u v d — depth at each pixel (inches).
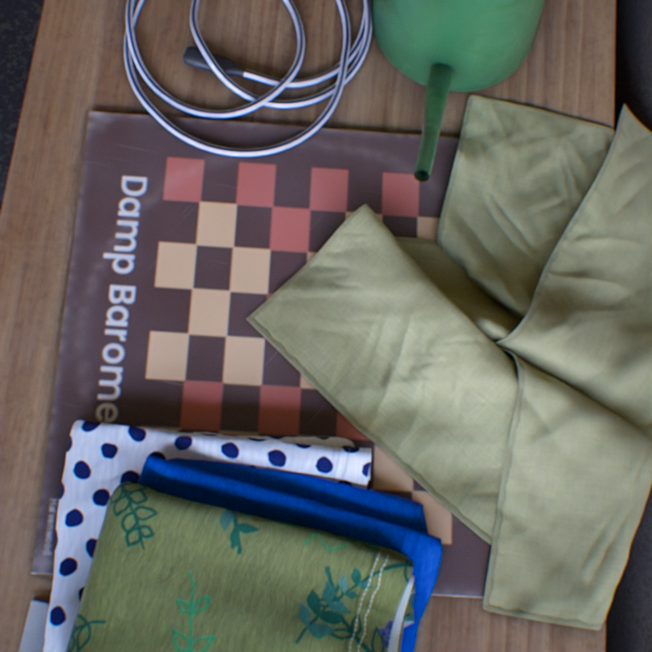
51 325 32.52
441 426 32.00
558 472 31.39
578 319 32.41
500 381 31.31
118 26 35.79
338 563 29.40
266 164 34.38
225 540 29.27
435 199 34.37
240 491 30.08
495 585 30.73
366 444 31.81
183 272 33.10
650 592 32.54
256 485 30.59
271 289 33.11
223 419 31.78
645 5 39.06
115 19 35.86
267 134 34.71
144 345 32.31
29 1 71.85
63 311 32.67
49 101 34.79
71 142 34.40
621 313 33.62
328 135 34.83
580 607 30.45
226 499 30.12
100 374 31.96
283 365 32.39
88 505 30.23
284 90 35.44
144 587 28.84
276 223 33.78
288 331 32.67
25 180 33.90
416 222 34.09
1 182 67.77
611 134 35.63
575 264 33.70
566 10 37.06
